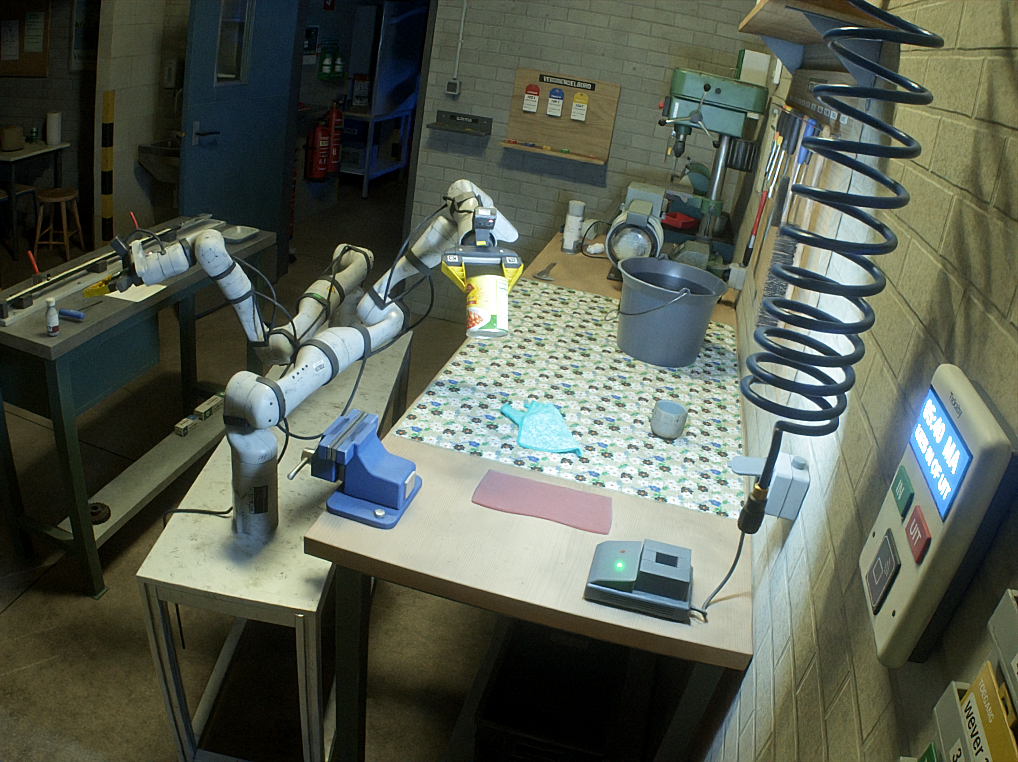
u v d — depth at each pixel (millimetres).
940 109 771
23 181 4957
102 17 3778
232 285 1722
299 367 1441
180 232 2605
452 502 1394
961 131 694
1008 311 533
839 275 1181
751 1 3494
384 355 2332
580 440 1667
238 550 1434
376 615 2330
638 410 1839
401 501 1323
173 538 1425
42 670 1815
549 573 1251
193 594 1324
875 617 565
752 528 890
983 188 620
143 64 4185
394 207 6901
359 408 2017
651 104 3835
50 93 4610
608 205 4104
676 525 1427
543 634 1883
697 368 2130
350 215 6461
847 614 761
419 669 2154
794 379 1368
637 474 1572
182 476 2798
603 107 3880
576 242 2967
